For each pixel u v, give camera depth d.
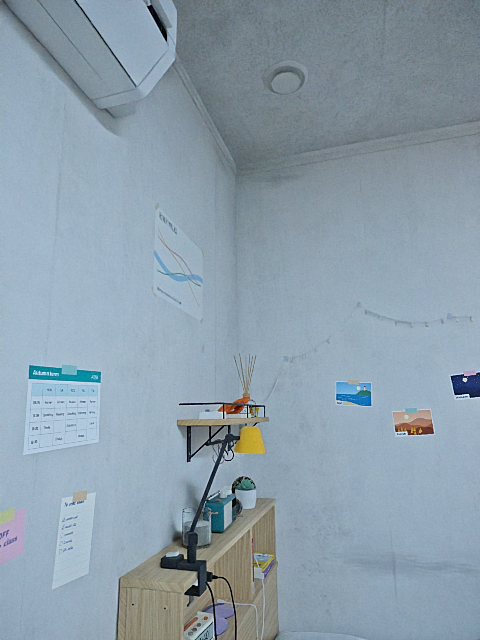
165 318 1.265
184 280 1.423
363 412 1.764
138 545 1.027
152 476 1.118
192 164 1.586
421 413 1.700
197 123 1.675
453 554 1.574
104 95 0.962
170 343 1.285
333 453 1.764
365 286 1.868
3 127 0.722
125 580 0.931
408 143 1.938
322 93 1.699
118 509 0.958
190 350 1.429
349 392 1.795
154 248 1.229
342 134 1.951
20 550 0.686
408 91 1.696
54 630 0.745
